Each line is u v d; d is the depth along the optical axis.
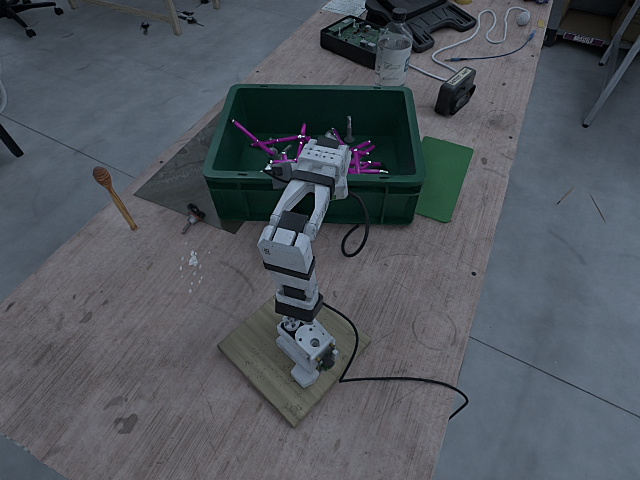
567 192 1.953
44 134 2.247
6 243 1.767
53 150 2.161
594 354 1.445
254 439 0.535
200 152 0.900
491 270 1.671
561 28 2.774
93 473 0.511
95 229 0.762
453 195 0.810
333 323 0.621
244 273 0.699
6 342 0.621
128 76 2.625
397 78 0.997
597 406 1.334
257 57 2.774
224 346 0.598
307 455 0.523
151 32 3.010
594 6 2.908
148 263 0.713
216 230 0.760
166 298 0.669
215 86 2.548
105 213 0.788
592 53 2.795
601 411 1.324
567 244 1.755
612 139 2.205
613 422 1.302
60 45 2.889
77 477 0.508
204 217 0.779
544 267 1.680
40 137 2.231
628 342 1.473
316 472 0.511
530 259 1.706
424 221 0.772
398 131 0.871
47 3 3.114
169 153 0.900
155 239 0.747
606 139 2.206
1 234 1.799
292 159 0.806
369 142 0.868
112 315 0.650
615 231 1.800
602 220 1.840
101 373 0.591
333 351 0.525
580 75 2.617
